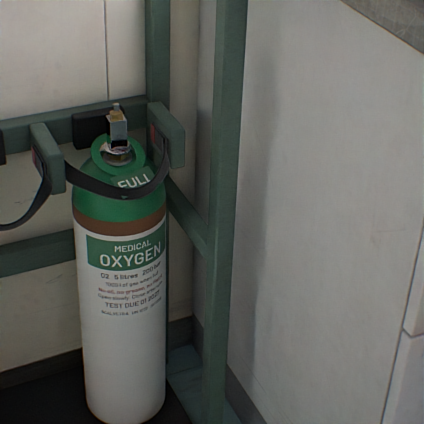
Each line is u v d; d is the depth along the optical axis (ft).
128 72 4.280
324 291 3.702
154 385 4.700
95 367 4.572
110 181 3.940
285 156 3.757
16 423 4.815
